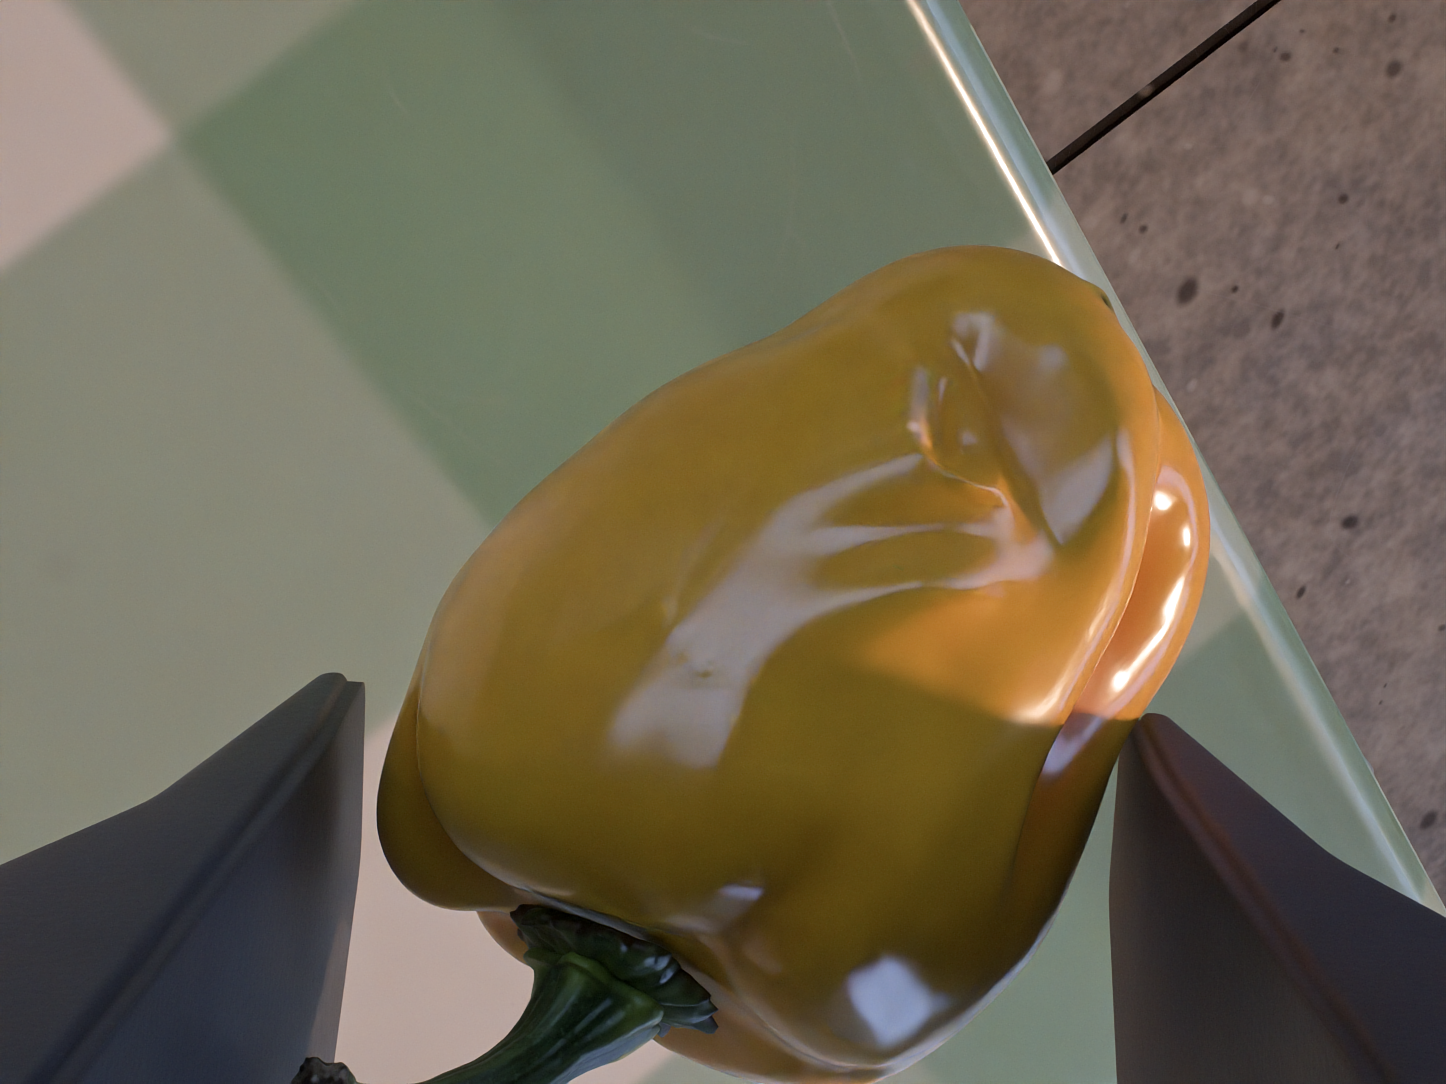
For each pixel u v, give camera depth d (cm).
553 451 25.8
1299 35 125.6
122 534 24.4
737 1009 16.3
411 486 25.4
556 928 15.8
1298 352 135.2
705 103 24.7
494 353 25.0
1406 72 129.3
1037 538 15.3
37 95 22.1
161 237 23.1
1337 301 134.6
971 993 15.8
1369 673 148.9
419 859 16.5
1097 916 32.2
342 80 23.1
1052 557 15.3
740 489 15.2
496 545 16.1
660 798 14.8
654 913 15.2
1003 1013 32.3
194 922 13.0
